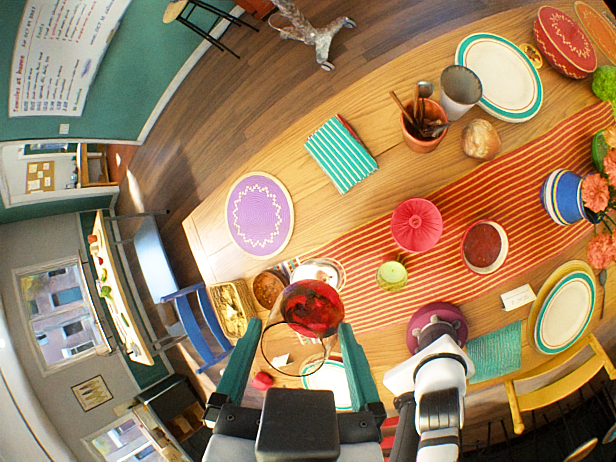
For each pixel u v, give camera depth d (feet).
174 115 6.843
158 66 5.278
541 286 0.999
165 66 5.442
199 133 6.206
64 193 7.720
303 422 0.221
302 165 2.020
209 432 8.811
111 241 5.487
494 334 1.265
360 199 1.799
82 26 2.227
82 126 5.359
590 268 0.620
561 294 0.839
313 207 2.035
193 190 6.698
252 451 0.218
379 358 1.902
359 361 0.460
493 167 1.161
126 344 6.166
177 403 8.541
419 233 1.498
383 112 1.553
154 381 9.636
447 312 1.389
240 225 2.513
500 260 1.120
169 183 7.441
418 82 0.904
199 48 5.398
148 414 7.371
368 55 3.409
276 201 2.213
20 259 5.775
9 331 4.003
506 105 0.919
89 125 5.573
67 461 2.578
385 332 1.843
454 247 1.438
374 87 1.537
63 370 5.848
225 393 0.359
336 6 3.364
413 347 1.564
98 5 2.003
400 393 1.220
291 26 4.049
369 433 0.244
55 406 4.440
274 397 0.263
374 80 1.520
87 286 8.476
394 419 2.446
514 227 1.128
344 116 1.730
